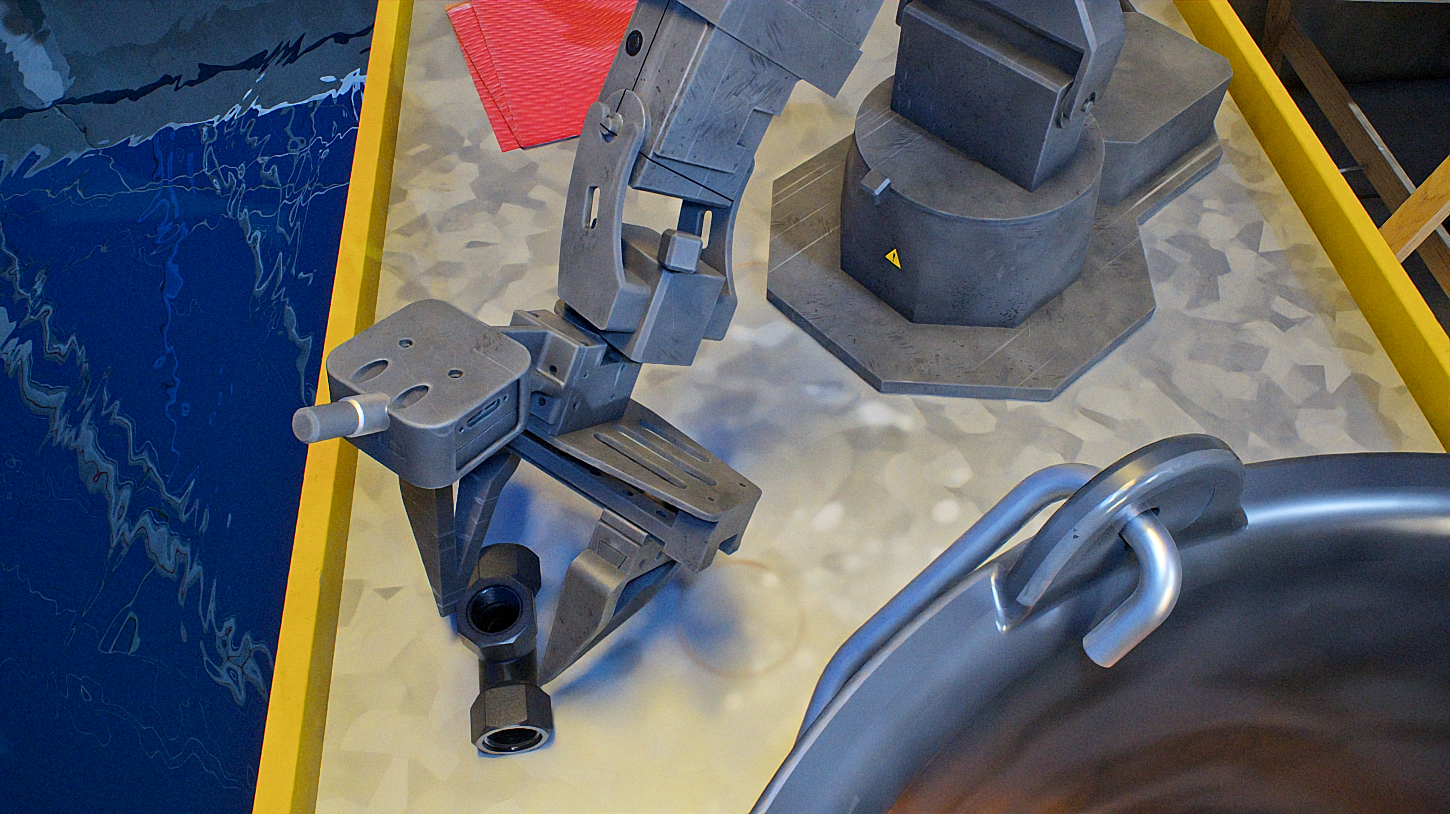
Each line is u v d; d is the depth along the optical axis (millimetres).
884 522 514
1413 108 2159
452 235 630
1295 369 569
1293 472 214
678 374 568
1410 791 273
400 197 650
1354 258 595
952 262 538
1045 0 468
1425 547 216
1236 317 591
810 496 523
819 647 476
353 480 526
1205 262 616
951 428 547
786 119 692
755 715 458
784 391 561
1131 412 552
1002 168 531
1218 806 289
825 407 555
